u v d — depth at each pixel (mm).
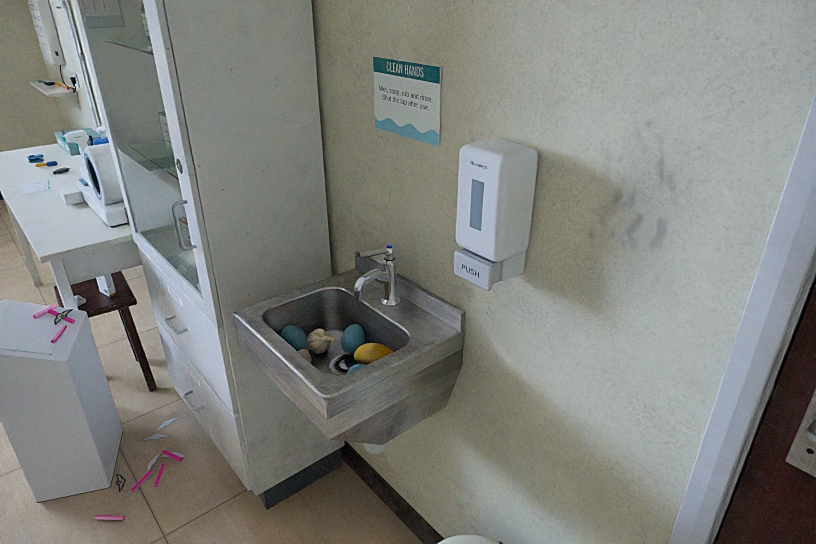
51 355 1638
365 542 1699
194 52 1156
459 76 1018
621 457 994
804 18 606
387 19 1122
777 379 757
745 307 735
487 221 939
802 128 638
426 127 1121
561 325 1010
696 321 807
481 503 1391
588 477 1073
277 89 1301
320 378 1081
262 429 1648
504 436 1238
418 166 1185
